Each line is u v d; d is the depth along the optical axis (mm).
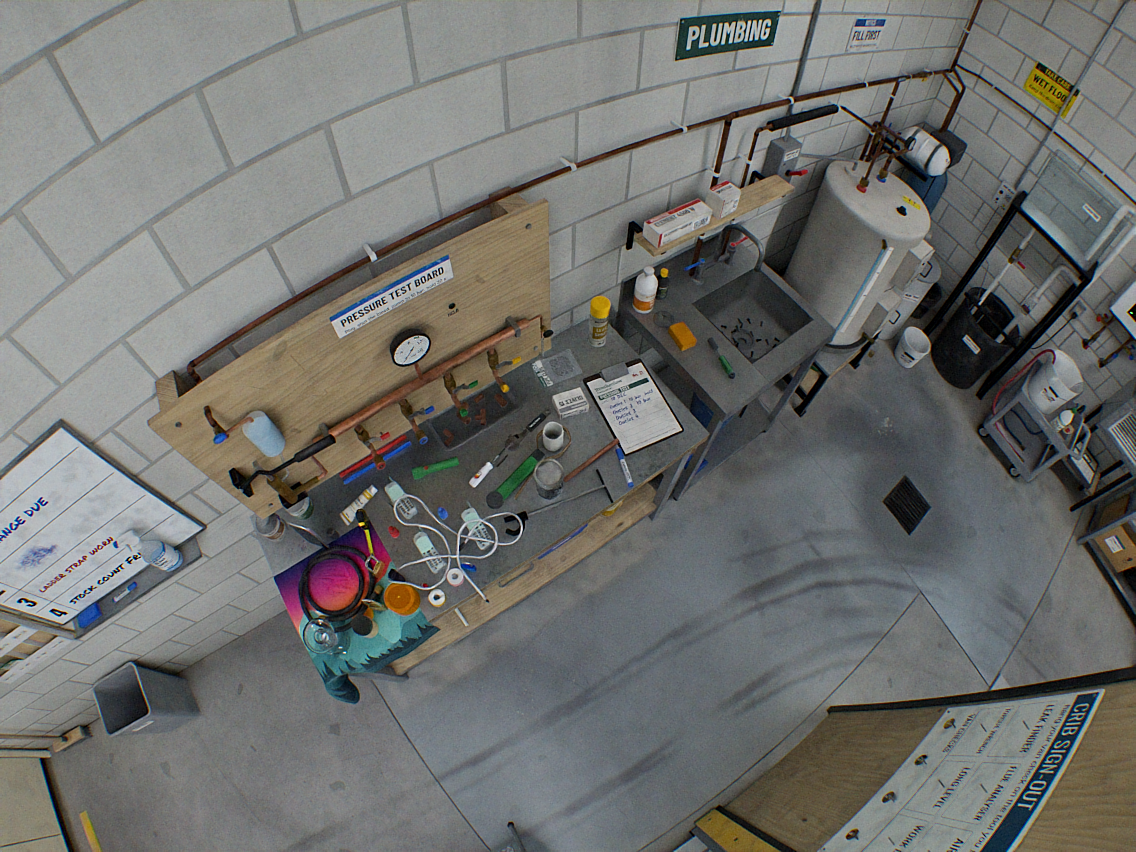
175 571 1394
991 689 1140
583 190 1472
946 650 2136
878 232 1870
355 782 1908
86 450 958
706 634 2284
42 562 1031
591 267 1790
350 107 877
